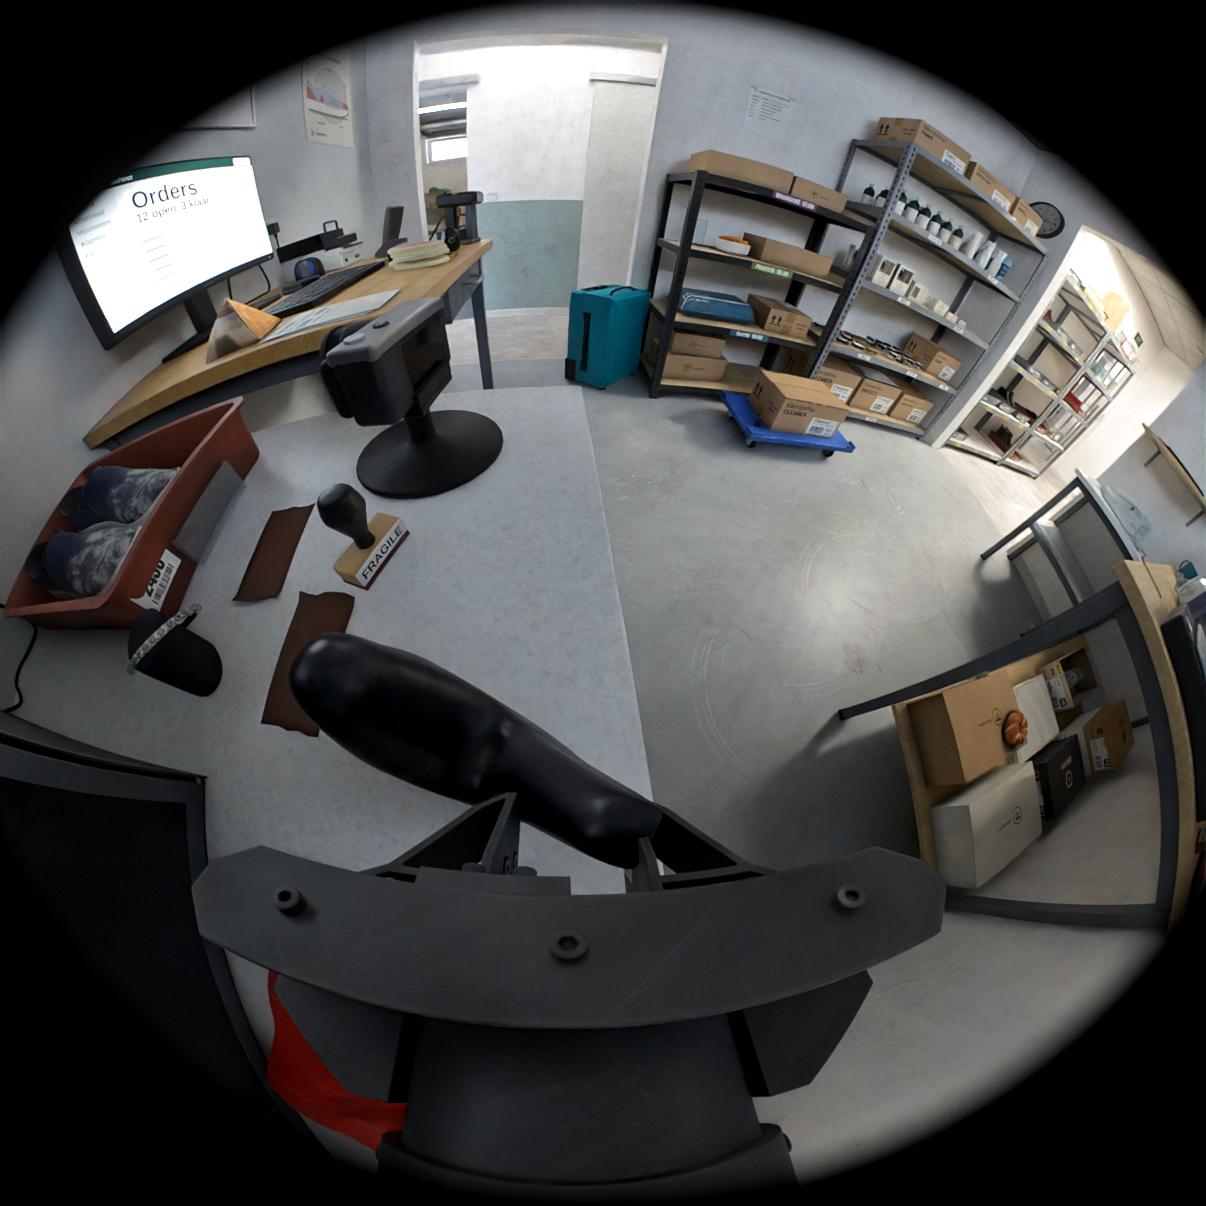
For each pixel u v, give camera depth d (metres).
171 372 0.256
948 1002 0.183
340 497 0.173
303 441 0.300
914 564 1.355
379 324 0.162
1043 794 0.559
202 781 0.141
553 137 0.962
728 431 1.653
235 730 0.166
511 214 1.525
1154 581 0.241
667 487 1.405
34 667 0.125
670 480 1.427
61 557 0.128
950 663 1.125
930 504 1.606
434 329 0.206
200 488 0.207
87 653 0.159
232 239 0.240
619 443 1.520
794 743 0.960
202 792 0.132
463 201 0.475
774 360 1.897
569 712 0.199
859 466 1.663
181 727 0.158
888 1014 0.228
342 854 0.144
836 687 1.053
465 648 0.211
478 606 0.225
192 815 0.117
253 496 0.260
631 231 1.715
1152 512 0.549
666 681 1.031
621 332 1.469
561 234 1.735
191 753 0.151
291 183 0.321
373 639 0.208
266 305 0.381
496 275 1.991
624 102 0.689
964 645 1.172
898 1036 0.165
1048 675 0.807
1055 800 0.520
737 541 1.300
